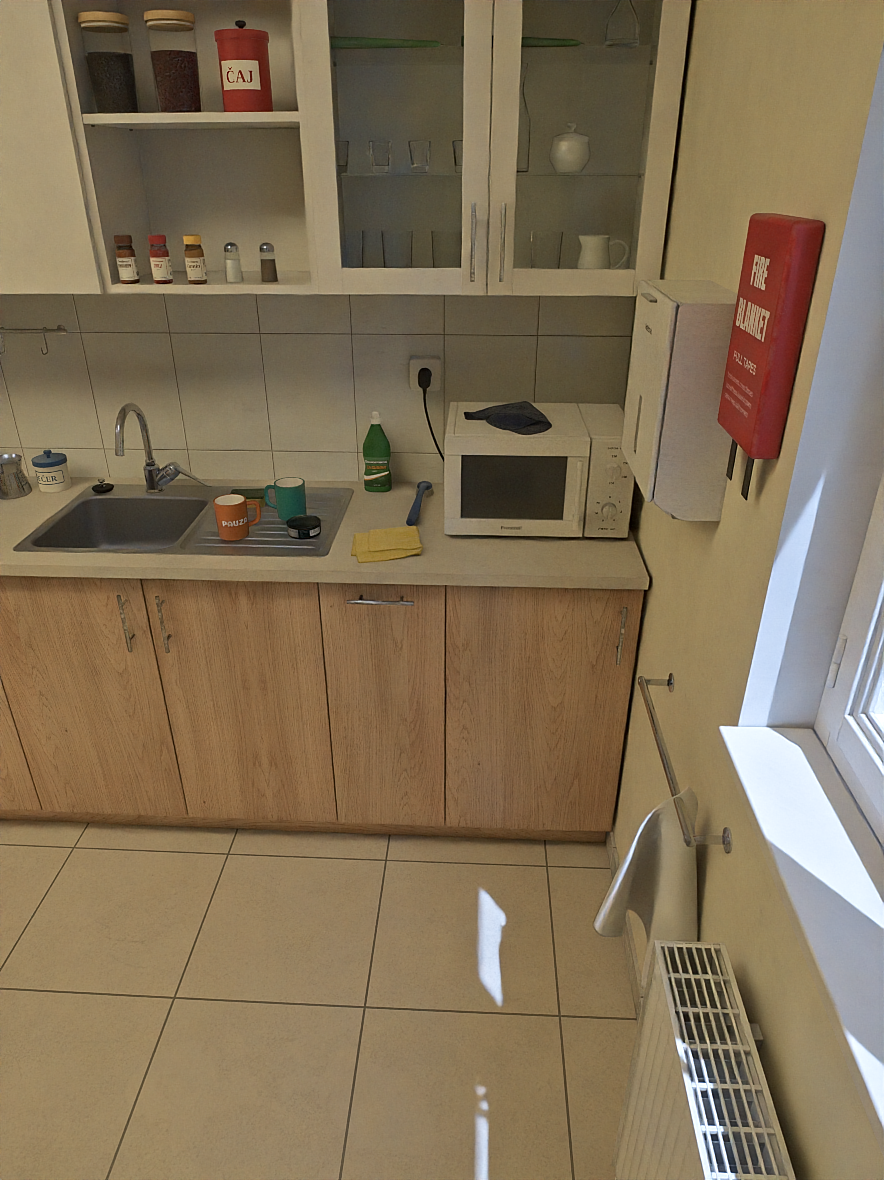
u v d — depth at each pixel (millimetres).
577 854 2264
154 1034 1790
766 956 1061
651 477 1284
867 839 993
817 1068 896
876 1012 788
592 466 1873
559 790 2141
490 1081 1698
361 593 1885
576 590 1854
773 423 1033
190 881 2178
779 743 1160
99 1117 1630
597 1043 1772
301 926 2049
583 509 1925
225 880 2182
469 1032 1795
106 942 2004
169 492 2269
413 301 2108
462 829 2306
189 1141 1590
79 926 2047
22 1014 1831
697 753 1415
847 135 874
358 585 1876
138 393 2262
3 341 2165
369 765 2131
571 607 1876
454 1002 1861
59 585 1918
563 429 1914
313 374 2212
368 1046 1767
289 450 2320
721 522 1306
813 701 1173
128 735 2126
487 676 1980
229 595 1907
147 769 2179
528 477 1904
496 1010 1843
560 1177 1533
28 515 2126
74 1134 1601
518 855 2261
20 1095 1668
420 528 2044
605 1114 1637
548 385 2194
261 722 2083
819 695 1168
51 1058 1739
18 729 2136
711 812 1323
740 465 1217
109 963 1951
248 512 2151
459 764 2116
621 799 2125
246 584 1891
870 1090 721
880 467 1003
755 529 1145
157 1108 1647
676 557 1598
